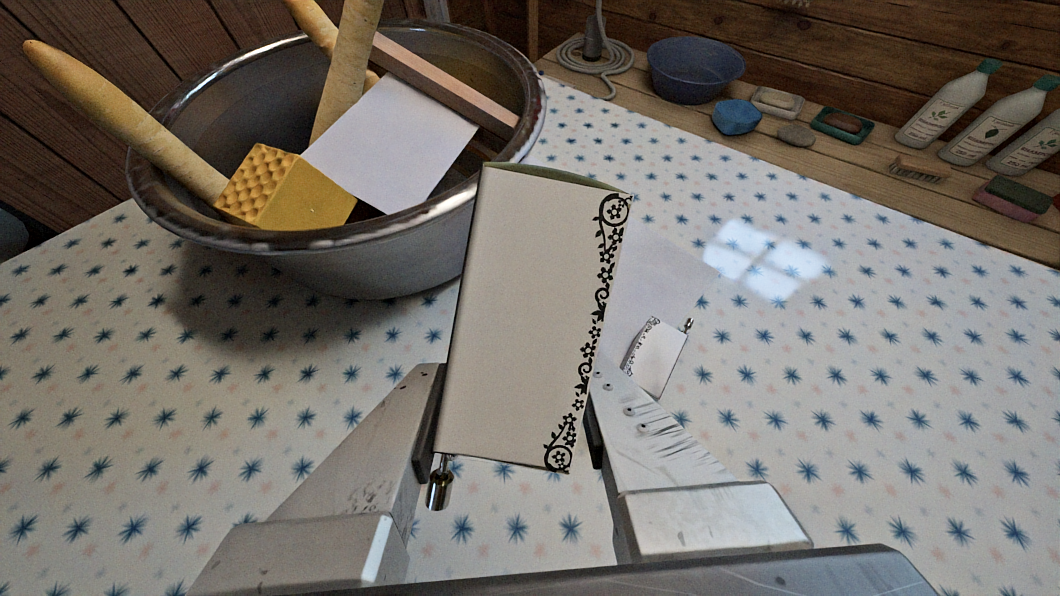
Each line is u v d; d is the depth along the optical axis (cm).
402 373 31.9
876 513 26.0
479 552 24.8
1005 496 26.6
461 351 7.2
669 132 51.6
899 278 37.4
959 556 24.7
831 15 82.5
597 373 9.1
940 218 71.3
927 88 81.7
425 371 9.7
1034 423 29.5
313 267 27.9
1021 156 74.7
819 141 85.2
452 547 25.0
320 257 26.3
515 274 7.1
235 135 36.8
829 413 29.9
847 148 83.7
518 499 26.6
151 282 37.5
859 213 42.6
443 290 36.8
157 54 61.2
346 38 28.4
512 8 127.8
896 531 25.4
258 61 37.1
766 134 87.4
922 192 75.4
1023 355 32.7
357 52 29.2
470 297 7.1
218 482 27.3
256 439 28.9
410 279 31.8
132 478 27.5
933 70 79.2
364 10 27.3
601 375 9.1
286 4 31.6
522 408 7.5
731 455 28.2
